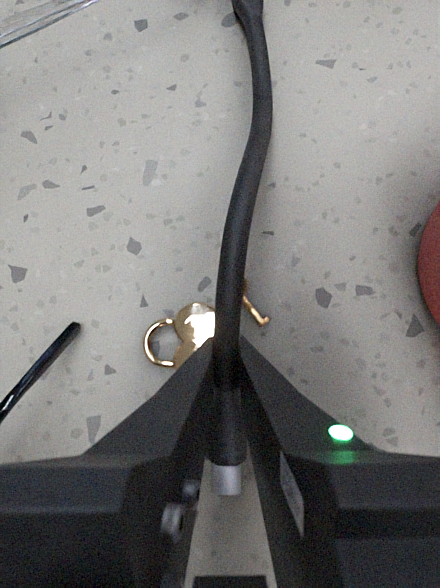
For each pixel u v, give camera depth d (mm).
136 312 150
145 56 174
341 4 172
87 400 144
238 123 164
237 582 52
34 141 169
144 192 160
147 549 58
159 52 174
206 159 161
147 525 58
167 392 91
